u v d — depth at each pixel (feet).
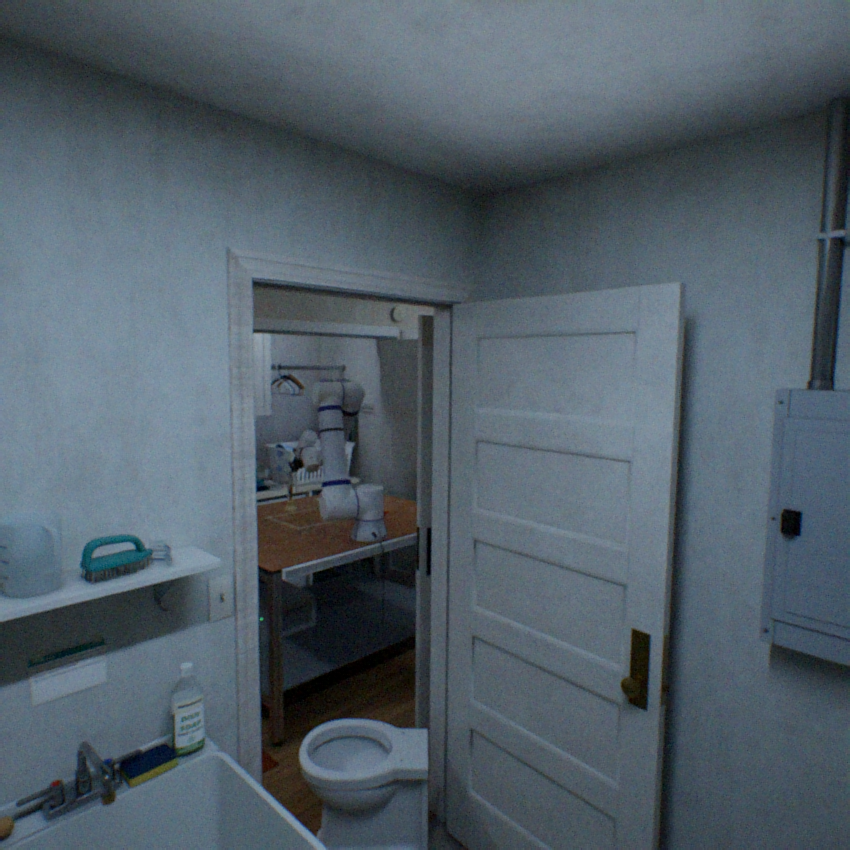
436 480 7.571
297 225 5.457
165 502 4.783
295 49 3.953
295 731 9.763
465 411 6.958
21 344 4.014
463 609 7.175
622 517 5.562
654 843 5.507
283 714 9.416
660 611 5.298
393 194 6.247
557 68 4.177
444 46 3.900
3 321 3.933
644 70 4.195
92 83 4.199
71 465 4.283
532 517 6.354
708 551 5.676
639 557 5.419
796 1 3.390
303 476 14.543
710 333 5.540
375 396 15.543
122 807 4.359
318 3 3.446
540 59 4.056
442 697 7.691
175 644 4.929
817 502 4.650
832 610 4.626
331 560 9.697
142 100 4.440
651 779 5.458
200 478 4.977
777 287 5.136
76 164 4.166
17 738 4.168
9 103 3.870
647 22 3.609
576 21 3.605
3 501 4.007
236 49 3.959
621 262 6.096
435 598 7.717
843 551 4.552
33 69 3.948
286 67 4.194
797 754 5.256
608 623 5.739
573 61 4.079
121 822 4.356
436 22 3.627
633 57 4.019
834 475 4.561
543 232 6.711
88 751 4.113
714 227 5.458
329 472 10.448
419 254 6.578
